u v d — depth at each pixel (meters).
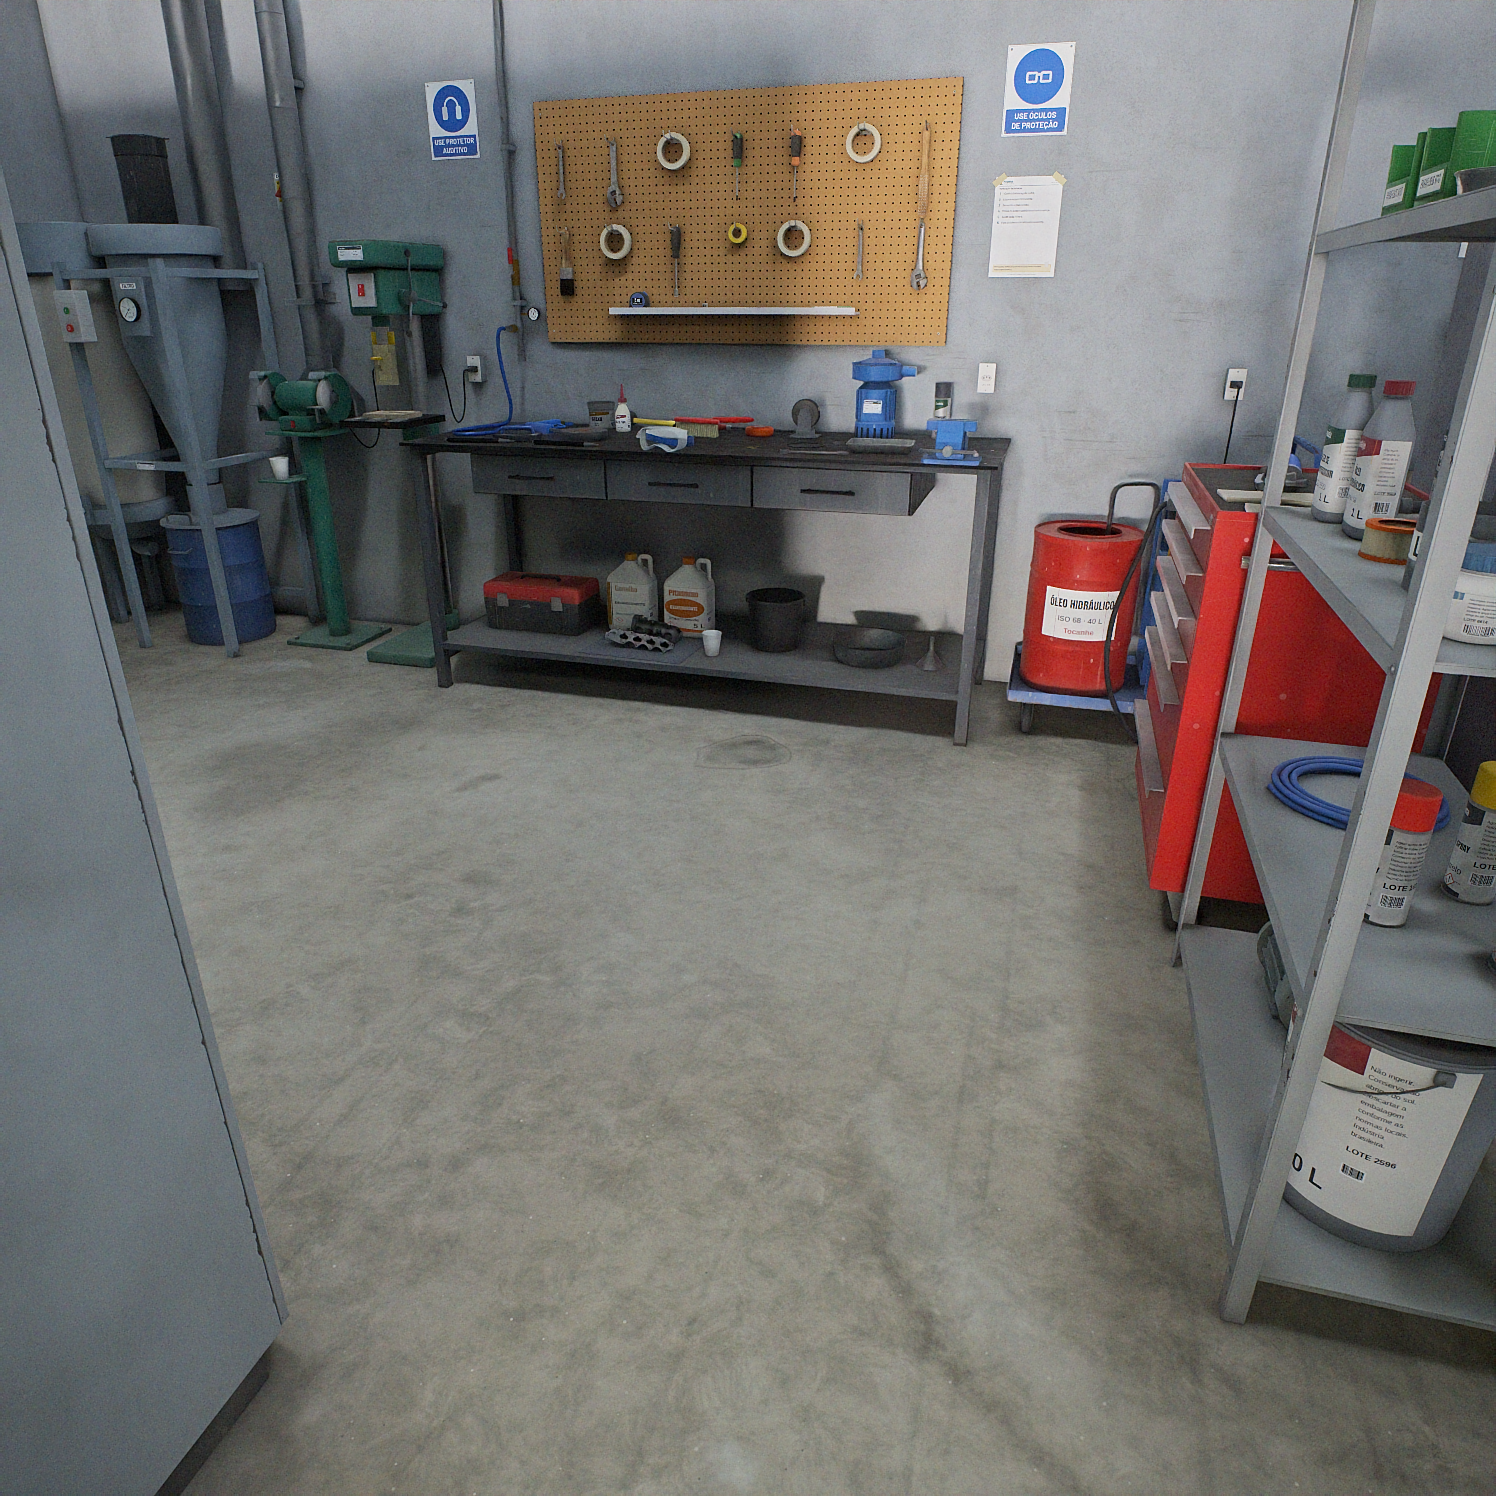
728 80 3.401
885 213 3.399
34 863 0.947
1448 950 1.348
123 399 4.137
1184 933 2.178
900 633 3.881
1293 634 2.007
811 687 3.859
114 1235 1.084
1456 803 1.746
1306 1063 1.262
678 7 3.360
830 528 3.884
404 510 4.392
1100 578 3.209
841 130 3.342
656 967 2.239
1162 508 3.279
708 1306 1.479
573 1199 1.658
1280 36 2.936
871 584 3.921
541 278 3.838
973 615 3.172
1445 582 1.018
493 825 2.847
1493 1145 1.750
